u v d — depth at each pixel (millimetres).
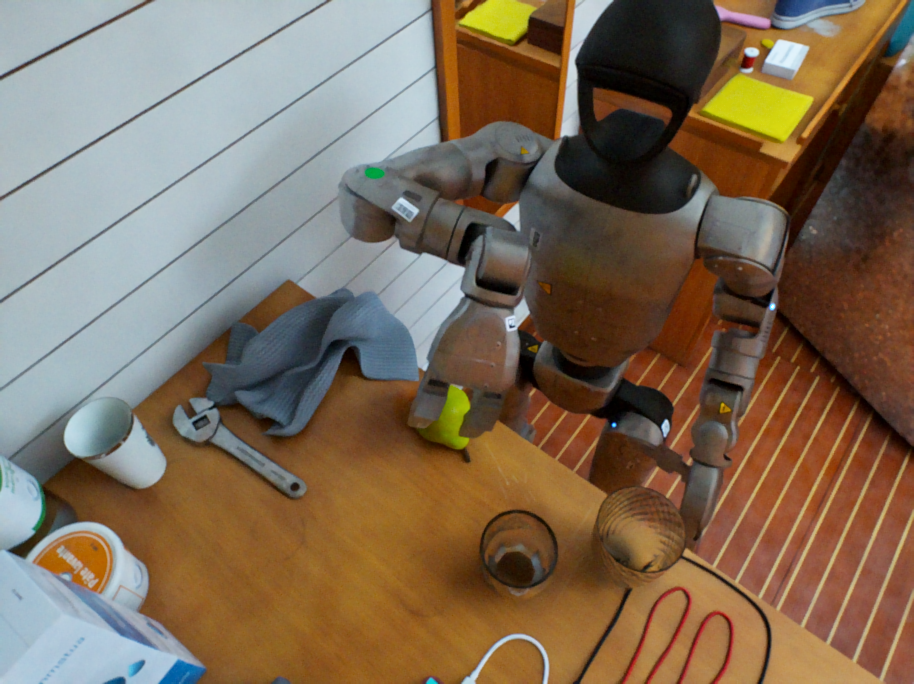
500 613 636
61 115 563
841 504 1564
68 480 754
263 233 838
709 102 1309
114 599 610
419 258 1202
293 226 877
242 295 865
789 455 1647
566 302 783
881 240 1470
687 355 1782
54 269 630
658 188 648
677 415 1735
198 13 617
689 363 1831
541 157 724
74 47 544
